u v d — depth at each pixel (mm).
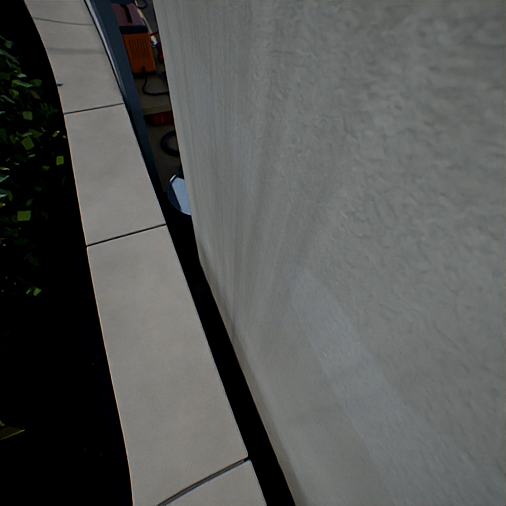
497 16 101
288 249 323
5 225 1216
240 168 389
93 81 1447
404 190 152
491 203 114
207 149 529
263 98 266
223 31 300
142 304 889
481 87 106
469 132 114
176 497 674
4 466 1037
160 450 706
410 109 134
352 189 191
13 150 1343
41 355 1355
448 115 119
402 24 126
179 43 479
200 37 373
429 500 224
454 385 161
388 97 143
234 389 1704
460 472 182
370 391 252
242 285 625
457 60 111
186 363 814
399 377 207
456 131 118
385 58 137
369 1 137
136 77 1664
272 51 226
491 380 139
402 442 229
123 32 1467
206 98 434
